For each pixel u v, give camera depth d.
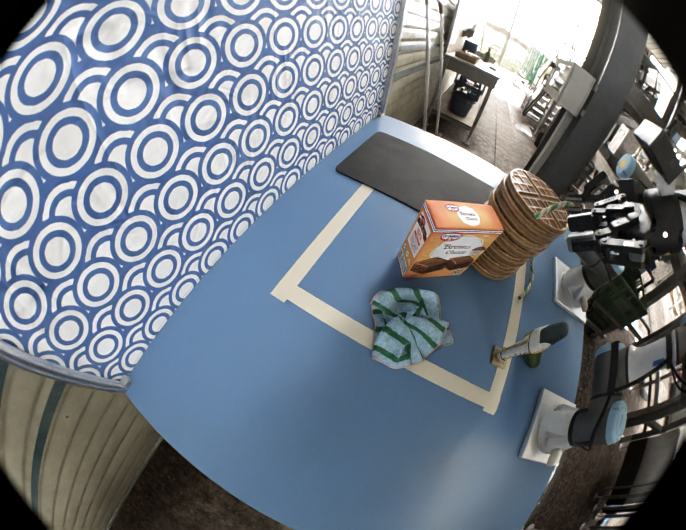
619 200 0.146
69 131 0.115
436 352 0.434
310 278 0.496
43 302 0.148
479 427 0.354
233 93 0.298
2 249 0.072
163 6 0.105
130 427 0.554
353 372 0.409
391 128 0.834
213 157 0.346
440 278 0.518
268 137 0.438
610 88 0.349
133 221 0.264
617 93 0.330
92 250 0.214
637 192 0.125
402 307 0.474
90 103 0.121
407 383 0.402
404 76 1.286
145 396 0.337
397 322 0.426
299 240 0.541
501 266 0.477
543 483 0.251
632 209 0.117
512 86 5.617
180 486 0.667
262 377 0.392
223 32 0.202
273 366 0.404
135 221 0.268
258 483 0.289
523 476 0.277
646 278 1.651
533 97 4.240
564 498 0.512
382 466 0.321
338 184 0.641
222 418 0.345
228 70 0.260
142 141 0.216
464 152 0.810
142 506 0.515
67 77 0.073
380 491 0.295
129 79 0.146
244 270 0.494
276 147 0.480
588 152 0.700
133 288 0.310
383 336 0.427
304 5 0.259
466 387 0.398
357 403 0.381
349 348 0.431
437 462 0.322
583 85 0.473
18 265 0.101
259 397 0.373
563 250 0.610
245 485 0.284
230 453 0.313
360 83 0.613
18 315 0.104
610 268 0.344
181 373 0.375
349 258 0.526
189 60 0.197
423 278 0.515
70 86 0.084
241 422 0.346
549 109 2.224
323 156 0.692
